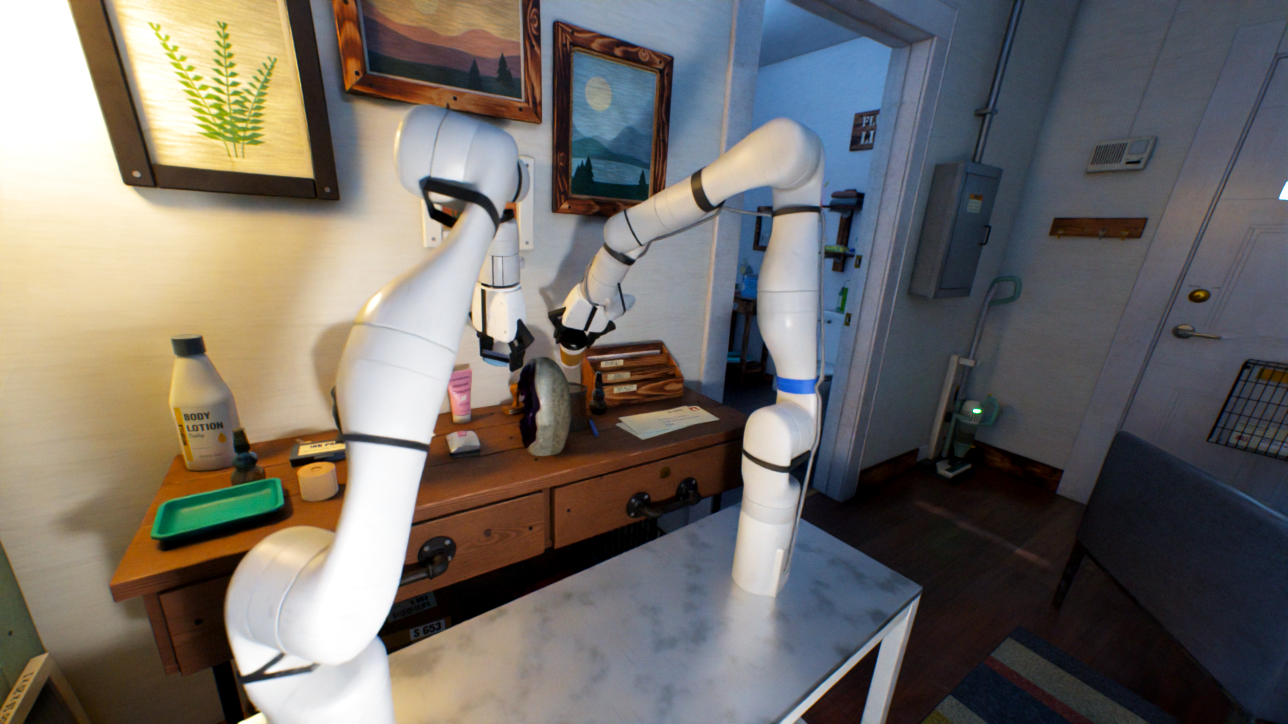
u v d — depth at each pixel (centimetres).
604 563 89.0
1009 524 236.5
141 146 80.7
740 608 80.0
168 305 89.1
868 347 224.2
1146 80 224.7
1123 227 234.1
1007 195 256.9
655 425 121.0
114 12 76.4
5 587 86.1
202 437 88.4
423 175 46.4
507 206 116.1
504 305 86.2
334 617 36.9
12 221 77.4
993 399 260.9
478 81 105.2
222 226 89.9
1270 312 204.7
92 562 94.0
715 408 135.9
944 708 141.5
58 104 76.6
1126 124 231.0
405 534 43.1
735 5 134.1
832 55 345.2
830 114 352.3
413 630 104.5
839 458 245.0
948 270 218.7
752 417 77.6
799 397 78.3
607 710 62.0
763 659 70.6
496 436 111.3
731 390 411.0
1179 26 215.6
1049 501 260.2
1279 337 203.7
